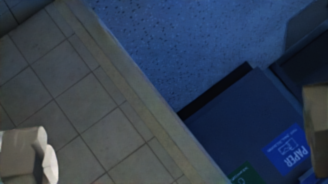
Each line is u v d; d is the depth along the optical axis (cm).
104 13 266.4
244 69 412.6
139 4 278.5
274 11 381.1
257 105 399.4
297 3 394.7
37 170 16.4
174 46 332.2
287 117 395.1
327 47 463.8
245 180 384.3
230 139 393.7
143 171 212.4
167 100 382.1
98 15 264.7
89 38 231.4
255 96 401.5
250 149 390.5
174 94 381.8
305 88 16.4
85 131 218.9
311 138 16.6
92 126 219.3
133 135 216.9
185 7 307.1
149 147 215.2
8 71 229.2
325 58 461.1
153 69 337.4
